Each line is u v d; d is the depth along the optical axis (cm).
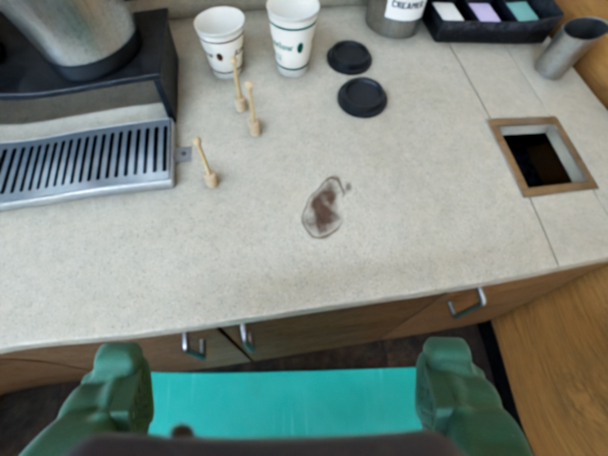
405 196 58.2
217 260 52.1
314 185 58.6
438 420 9.1
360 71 70.1
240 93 62.0
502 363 121.2
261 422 44.1
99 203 55.6
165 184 55.9
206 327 49.8
